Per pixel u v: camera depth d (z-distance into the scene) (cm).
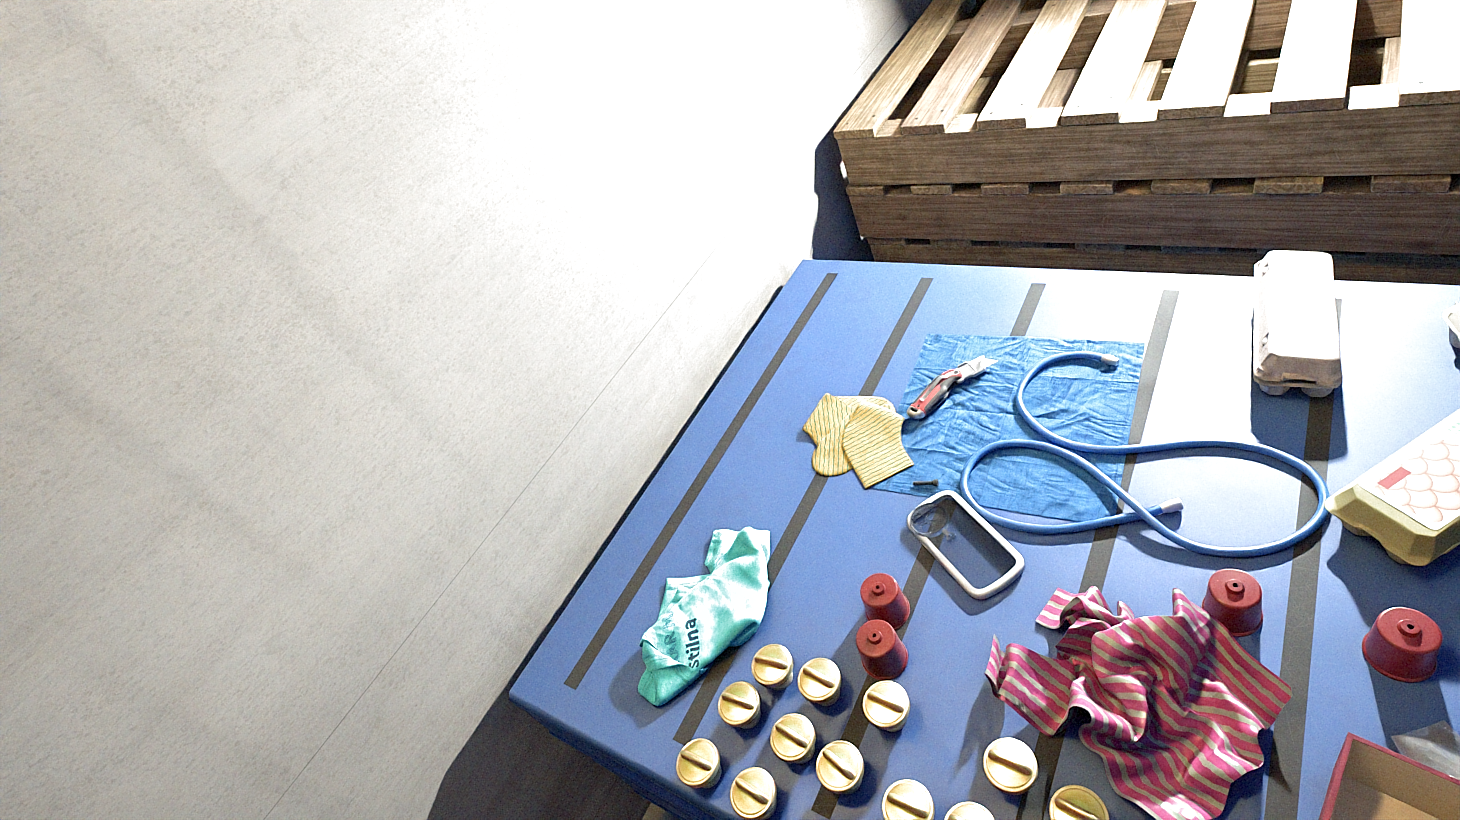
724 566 109.2
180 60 73.7
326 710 94.1
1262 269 108.9
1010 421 112.3
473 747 113.2
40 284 67.6
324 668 93.2
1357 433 93.2
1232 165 130.9
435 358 100.0
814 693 89.8
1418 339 99.1
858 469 115.6
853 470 116.3
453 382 102.6
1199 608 80.5
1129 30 151.9
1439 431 83.7
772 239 160.0
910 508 107.9
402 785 104.2
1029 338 122.4
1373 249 128.5
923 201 167.5
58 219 68.0
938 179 162.0
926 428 117.0
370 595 96.9
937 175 161.4
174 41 73.1
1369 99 116.4
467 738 112.1
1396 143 116.8
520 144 106.4
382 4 88.6
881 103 166.9
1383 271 132.5
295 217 83.9
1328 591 82.1
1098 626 82.7
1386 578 81.1
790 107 159.2
